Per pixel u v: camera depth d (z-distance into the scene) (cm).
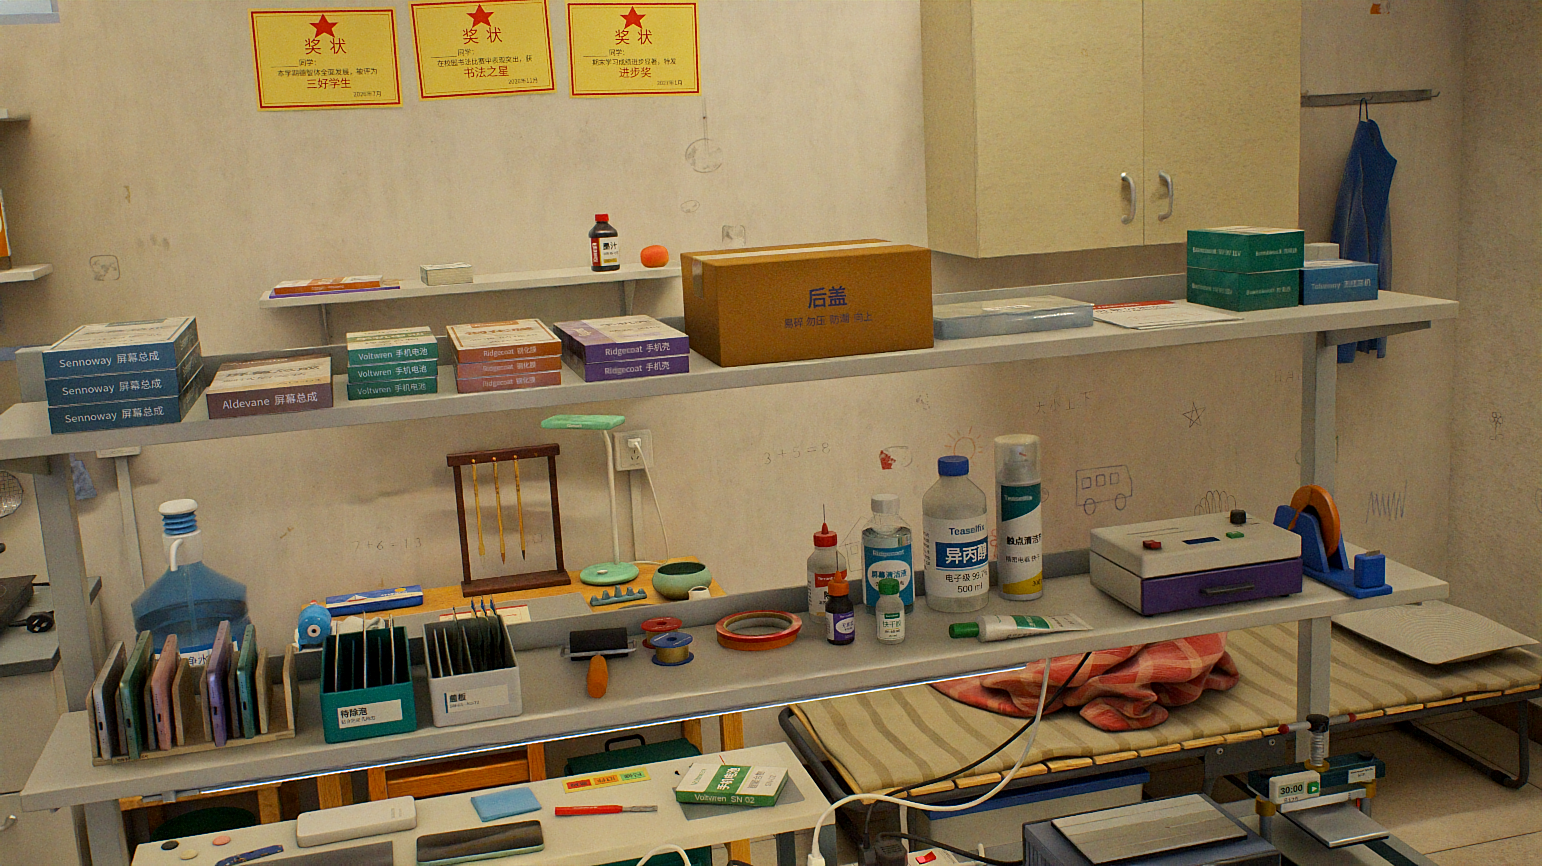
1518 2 374.0
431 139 329.9
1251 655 378.6
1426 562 418.9
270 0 316.5
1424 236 400.3
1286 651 379.8
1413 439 410.7
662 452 355.9
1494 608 404.0
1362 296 169.2
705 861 325.3
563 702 149.6
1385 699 345.6
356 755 141.9
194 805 341.7
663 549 360.2
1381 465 409.4
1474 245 397.5
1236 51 341.4
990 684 350.4
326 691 148.0
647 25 337.6
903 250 149.1
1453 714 413.5
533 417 346.5
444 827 184.5
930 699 361.1
